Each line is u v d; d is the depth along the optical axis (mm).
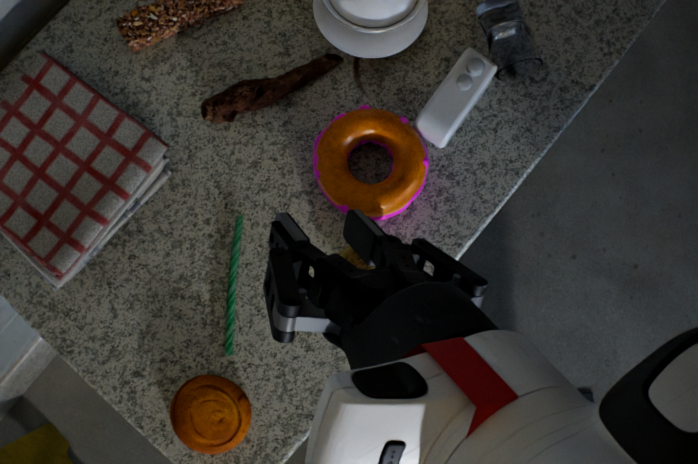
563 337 1668
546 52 846
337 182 771
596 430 359
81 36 835
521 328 1670
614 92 1787
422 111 794
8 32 827
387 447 380
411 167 778
